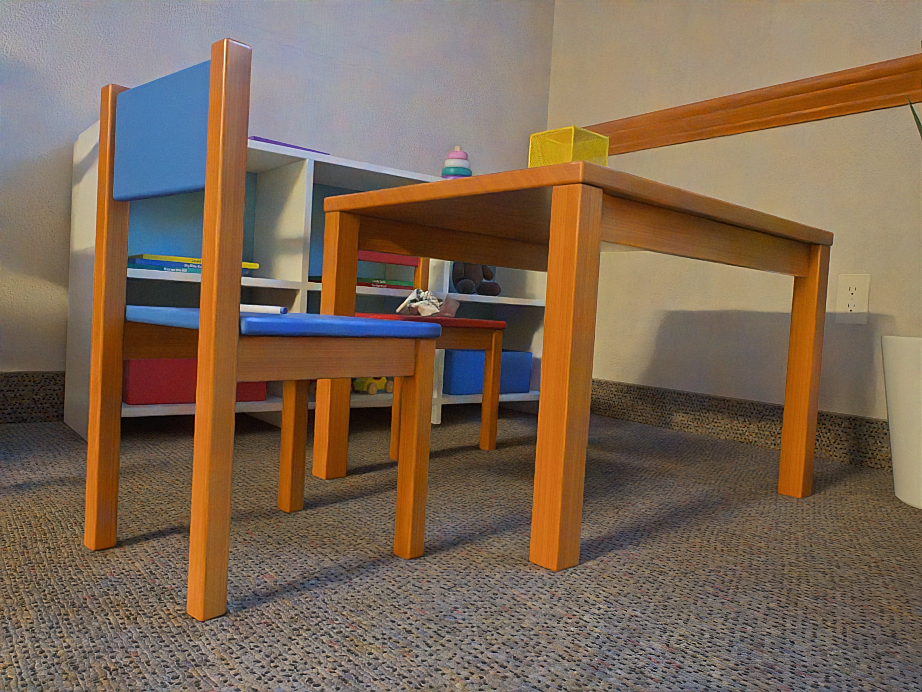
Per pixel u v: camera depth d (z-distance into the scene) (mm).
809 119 1764
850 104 1681
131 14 1668
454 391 1974
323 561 844
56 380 1615
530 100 2433
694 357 2012
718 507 1202
